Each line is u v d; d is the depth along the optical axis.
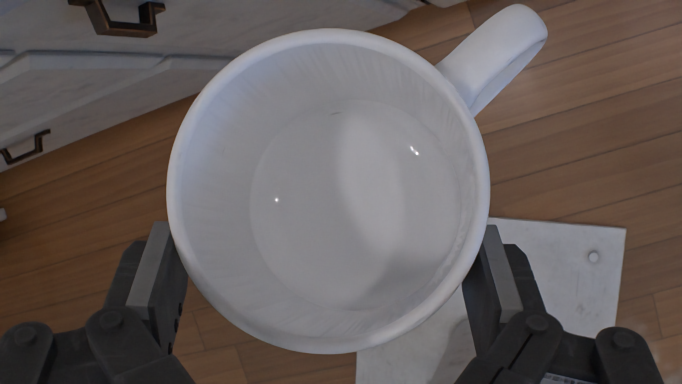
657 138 1.132
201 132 0.191
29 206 1.522
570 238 1.186
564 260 1.194
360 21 1.009
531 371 0.144
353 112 0.256
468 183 0.196
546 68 1.170
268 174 0.259
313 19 0.888
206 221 0.203
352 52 0.189
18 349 0.145
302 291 0.252
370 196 0.256
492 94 0.221
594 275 1.182
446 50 1.215
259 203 0.257
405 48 0.179
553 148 1.186
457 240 0.218
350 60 0.198
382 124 0.257
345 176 0.258
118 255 1.468
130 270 0.178
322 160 0.259
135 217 1.442
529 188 1.207
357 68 0.206
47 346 0.147
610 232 1.164
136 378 0.134
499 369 0.137
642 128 1.137
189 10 0.650
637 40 1.119
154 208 1.425
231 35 0.828
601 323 1.189
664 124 1.125
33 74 0.682
